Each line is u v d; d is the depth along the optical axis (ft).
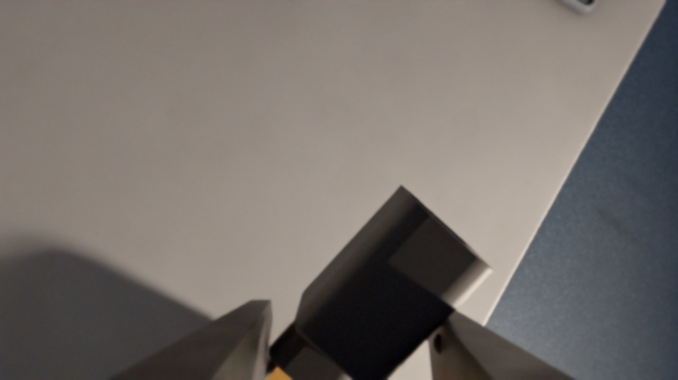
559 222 4.373
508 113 1.504
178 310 1.333
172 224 1.375
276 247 1.382
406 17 1.542
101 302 1.324
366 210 1.419
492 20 1.560
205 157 1.417
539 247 4.318
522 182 1.465
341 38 1.515
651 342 4.226
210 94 1.453
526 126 1.500
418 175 1.448
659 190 4.491
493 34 1.551
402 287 0.534
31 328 1.301
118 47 1.462
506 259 1.418
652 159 4.544
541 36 1.560
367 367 0.544
